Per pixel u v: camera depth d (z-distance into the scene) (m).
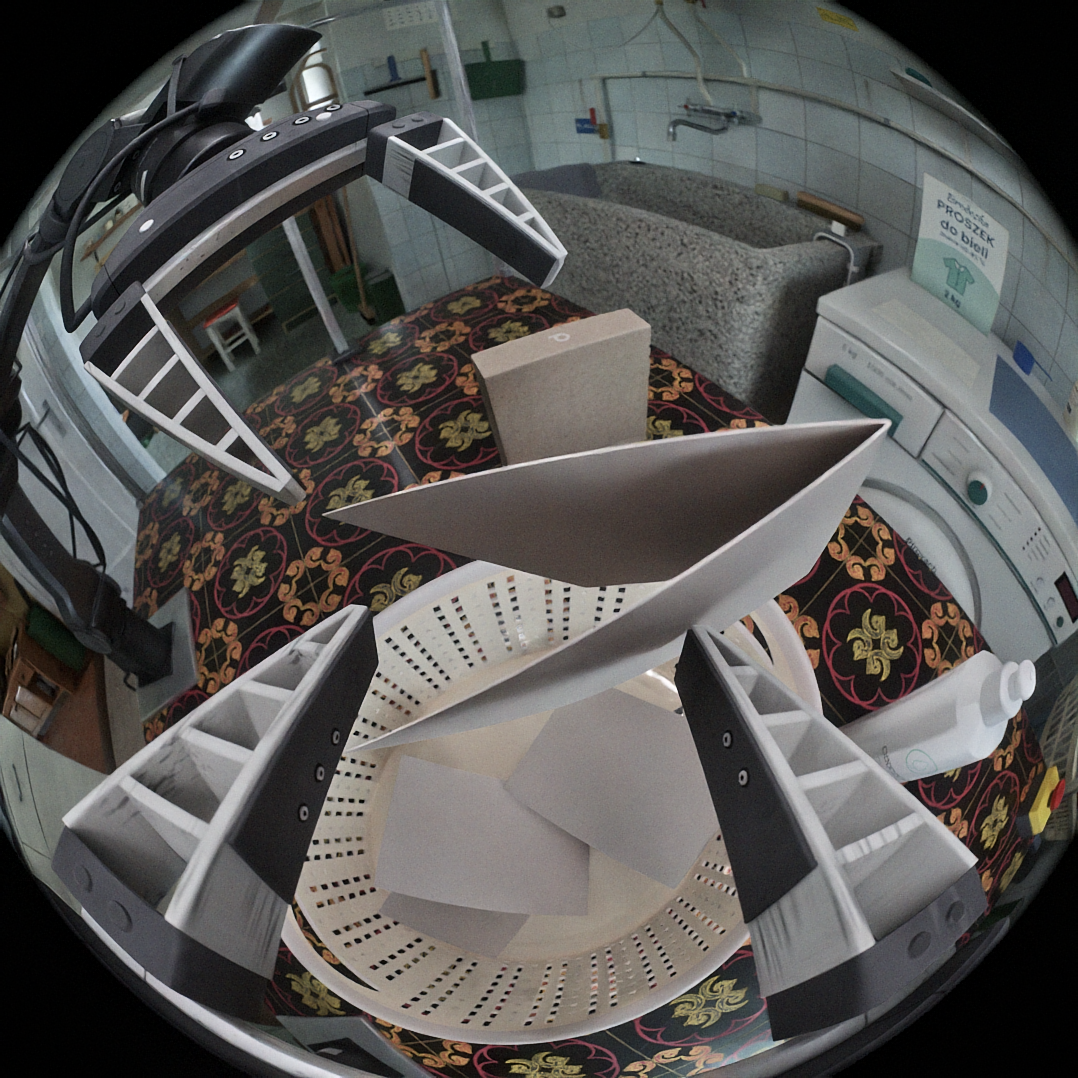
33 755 0.292
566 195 0.715
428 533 0.104
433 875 0.206
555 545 0.117
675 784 0.227
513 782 0.272
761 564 0.070
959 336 0.372
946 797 0.208
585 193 1.033
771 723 0.060
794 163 0.621
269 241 1.940
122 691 1.138
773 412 0.836
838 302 0.405
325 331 2.378
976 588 0.377
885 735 0.186
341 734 0.071
